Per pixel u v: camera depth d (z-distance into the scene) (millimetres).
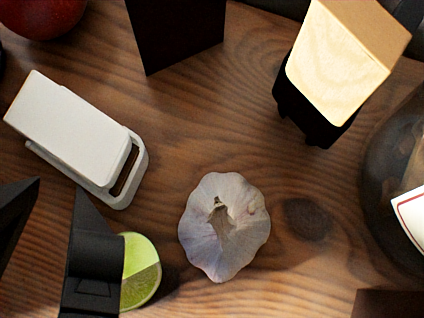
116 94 263
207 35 260
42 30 236
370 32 129
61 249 234
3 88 260
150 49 242
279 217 247
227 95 267
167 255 237
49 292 228
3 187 151
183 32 244
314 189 253
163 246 238
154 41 237
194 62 272
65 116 223
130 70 268
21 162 247
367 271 241
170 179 249
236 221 198
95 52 270
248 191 210
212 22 250
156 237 239
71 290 111
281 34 282
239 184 208
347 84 147
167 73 269
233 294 233
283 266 239
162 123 259
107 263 120
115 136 218
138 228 240
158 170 250
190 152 255
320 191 253
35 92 229
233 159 255
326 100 165
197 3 226
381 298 201
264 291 234
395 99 273
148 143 255
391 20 131
